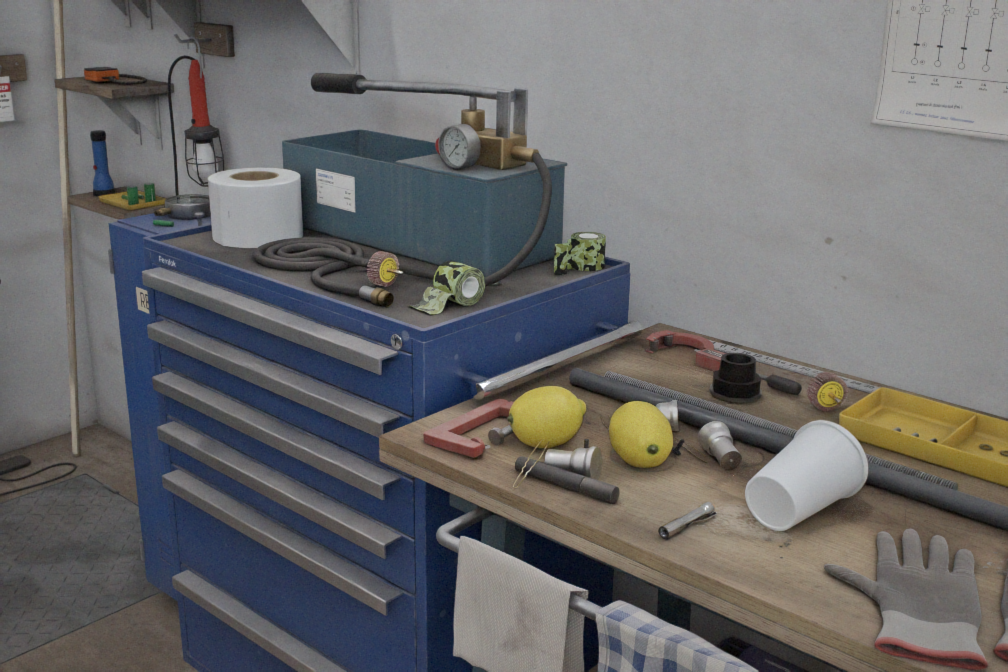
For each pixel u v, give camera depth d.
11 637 2.457
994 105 1.497
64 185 3.072
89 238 3.276
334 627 1.792
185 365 1.903
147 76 2.860
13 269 3.206
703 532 1.207
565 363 1.620
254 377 1.707
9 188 3.141
